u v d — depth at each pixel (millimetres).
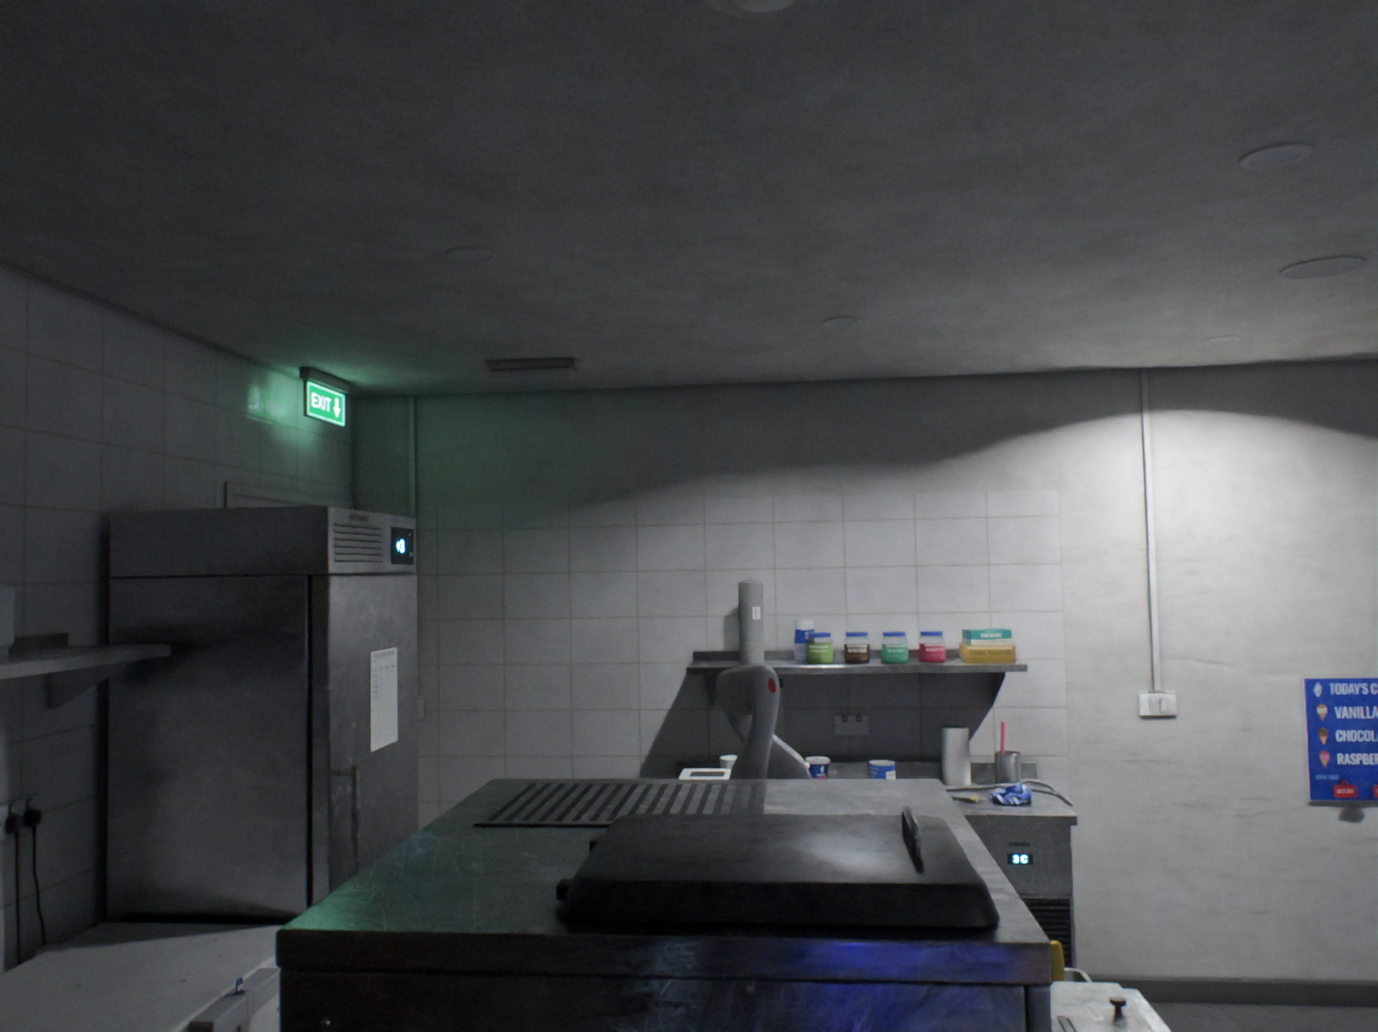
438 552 4688
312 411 4074
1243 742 4287
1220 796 4286
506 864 1257
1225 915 4262
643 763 4544
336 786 2897
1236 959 4249
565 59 1652
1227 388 4362
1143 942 4290
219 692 2906
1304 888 4235
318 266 2729
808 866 1089
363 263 2710
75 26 1526
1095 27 1584
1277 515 4316
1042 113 1884
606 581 4601
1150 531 4351
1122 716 4343
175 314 3195
